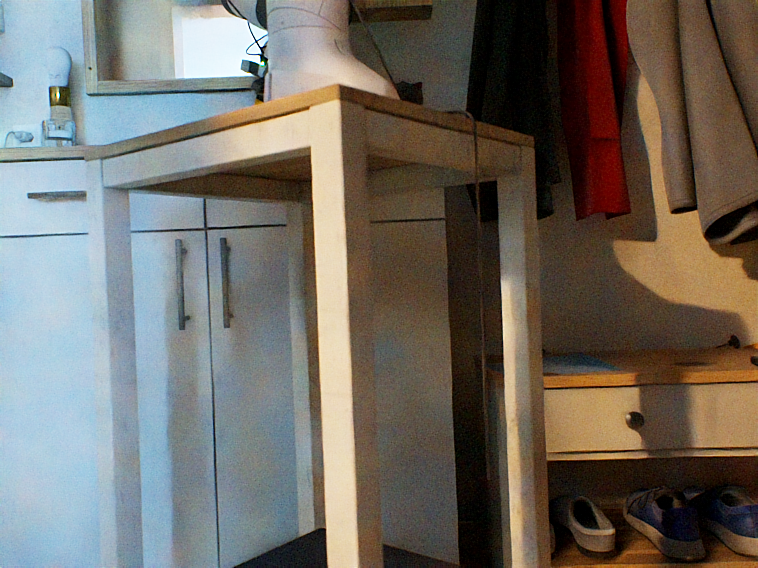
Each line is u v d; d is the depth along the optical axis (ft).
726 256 5.489
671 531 4.489
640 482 5.428
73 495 4.395
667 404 4.338
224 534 4.383
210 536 4.384
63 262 4.383
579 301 5.510
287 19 2.963
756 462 5.412
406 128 2.424
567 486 5.437
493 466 4.684
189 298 4.373
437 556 4.363
